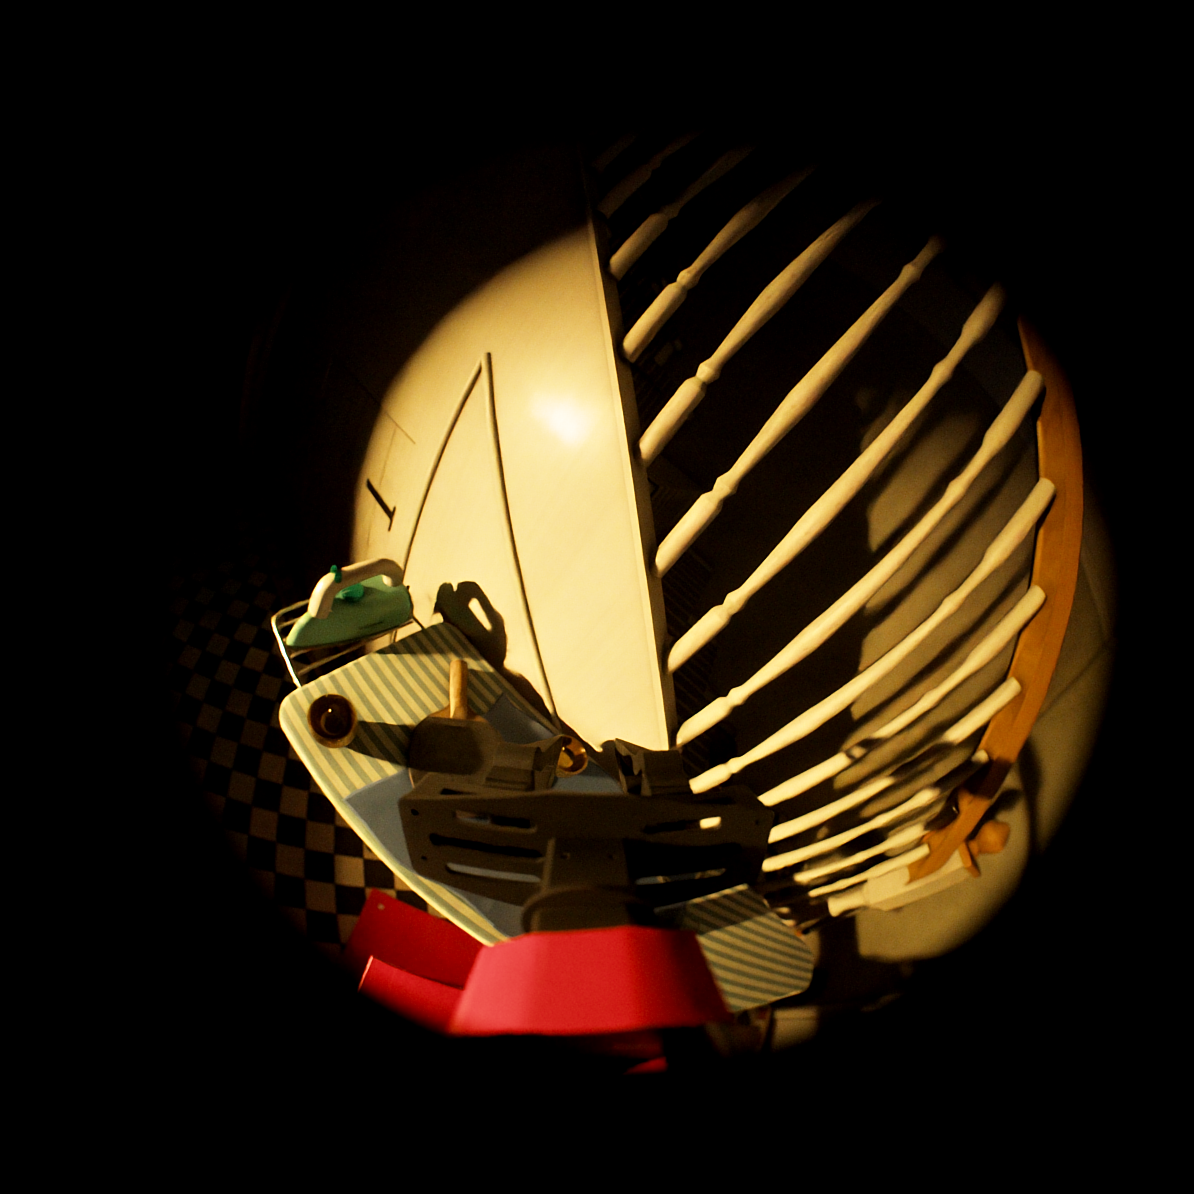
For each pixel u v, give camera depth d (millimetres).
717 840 102
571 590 484
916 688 1080
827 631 372
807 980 309
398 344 471
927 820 392
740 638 1322
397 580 464
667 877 416
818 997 611
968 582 288
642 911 64
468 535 531
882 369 800
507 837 92
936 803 1092
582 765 476
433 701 438
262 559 943
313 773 245
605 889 63
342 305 510
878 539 1005
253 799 447
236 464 1000
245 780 460
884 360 783
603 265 315
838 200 532
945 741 344
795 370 928
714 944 345
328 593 339
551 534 468
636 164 698
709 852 116
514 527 489
